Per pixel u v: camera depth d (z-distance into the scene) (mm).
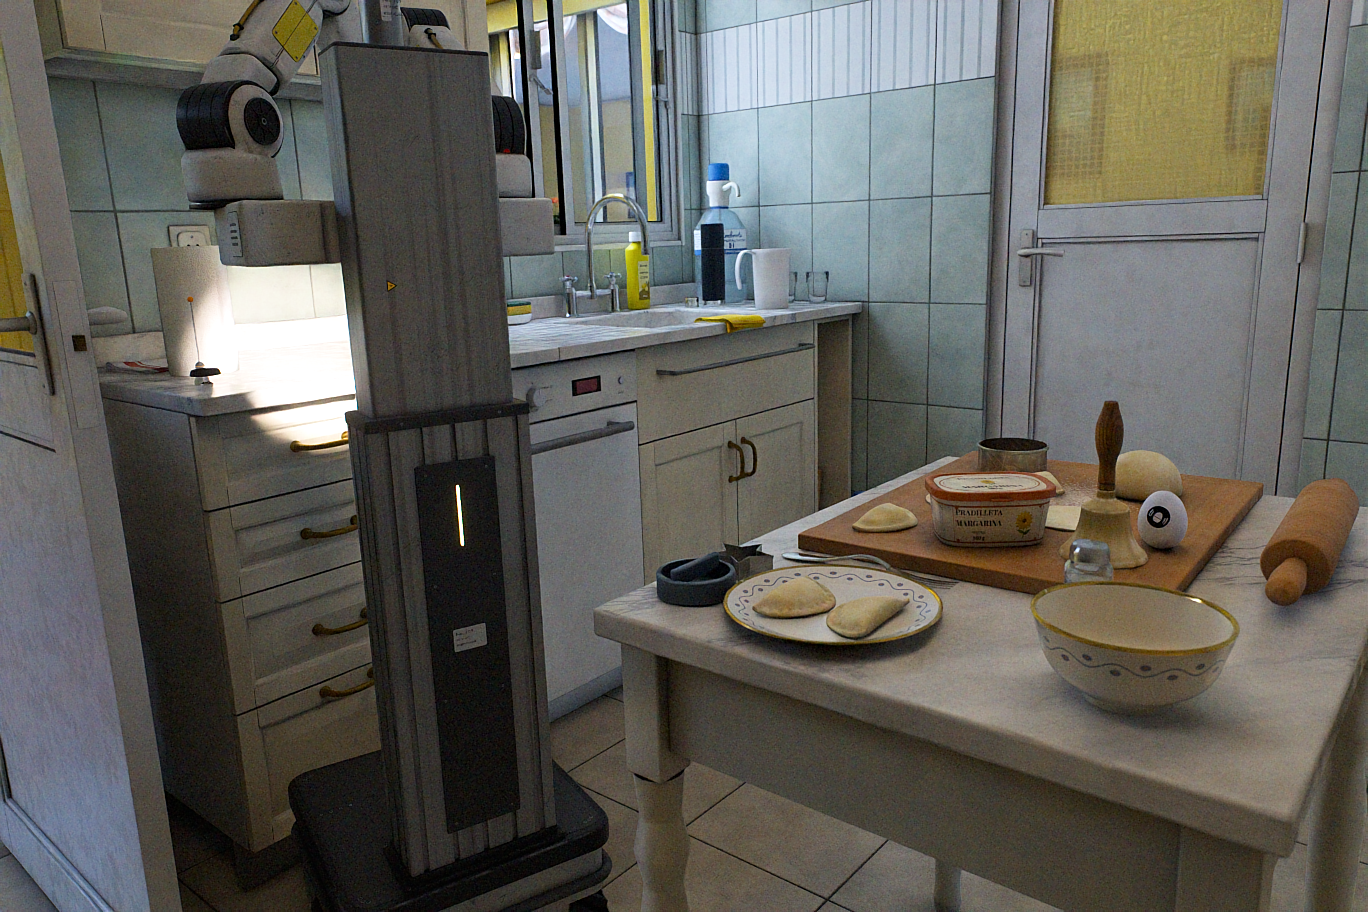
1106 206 2565
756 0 3073
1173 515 1007
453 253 1275
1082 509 1005
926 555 1033
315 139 2277
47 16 1621
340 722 1827
